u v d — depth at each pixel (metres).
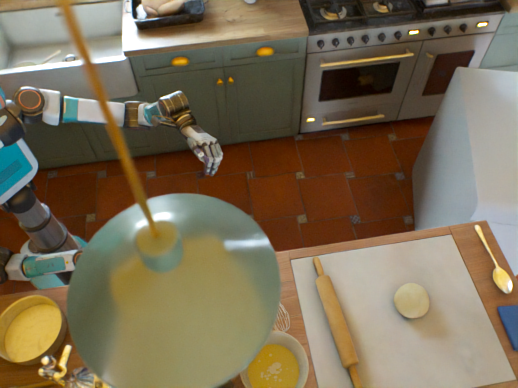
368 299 1.532
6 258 1.519
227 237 0.705
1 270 1.486
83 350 0.661
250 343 0.663
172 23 2.345
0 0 2.495
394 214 2.788
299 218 2.776
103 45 2.684
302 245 2.674
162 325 0.622
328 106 2.855
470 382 1.385
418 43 2.562
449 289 1.551
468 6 2.492
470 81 2.174
